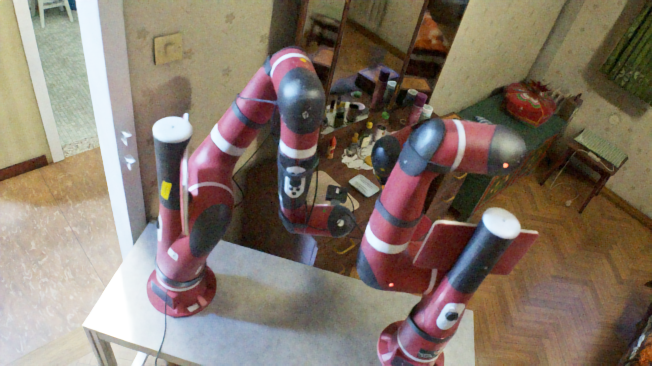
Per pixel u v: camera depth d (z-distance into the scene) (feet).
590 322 8.003
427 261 3.430
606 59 9.333
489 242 3.040
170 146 3.035
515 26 8.915
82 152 8.647
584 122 10.780
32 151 7.881
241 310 4.375
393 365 4.210
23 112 7.321
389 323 4.589
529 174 10.957
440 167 2.827
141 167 4.574
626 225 10.336
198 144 4.941
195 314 4.246
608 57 9.270
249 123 3.770
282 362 4.073
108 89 3.720
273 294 4.577
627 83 9.032
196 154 4.025
